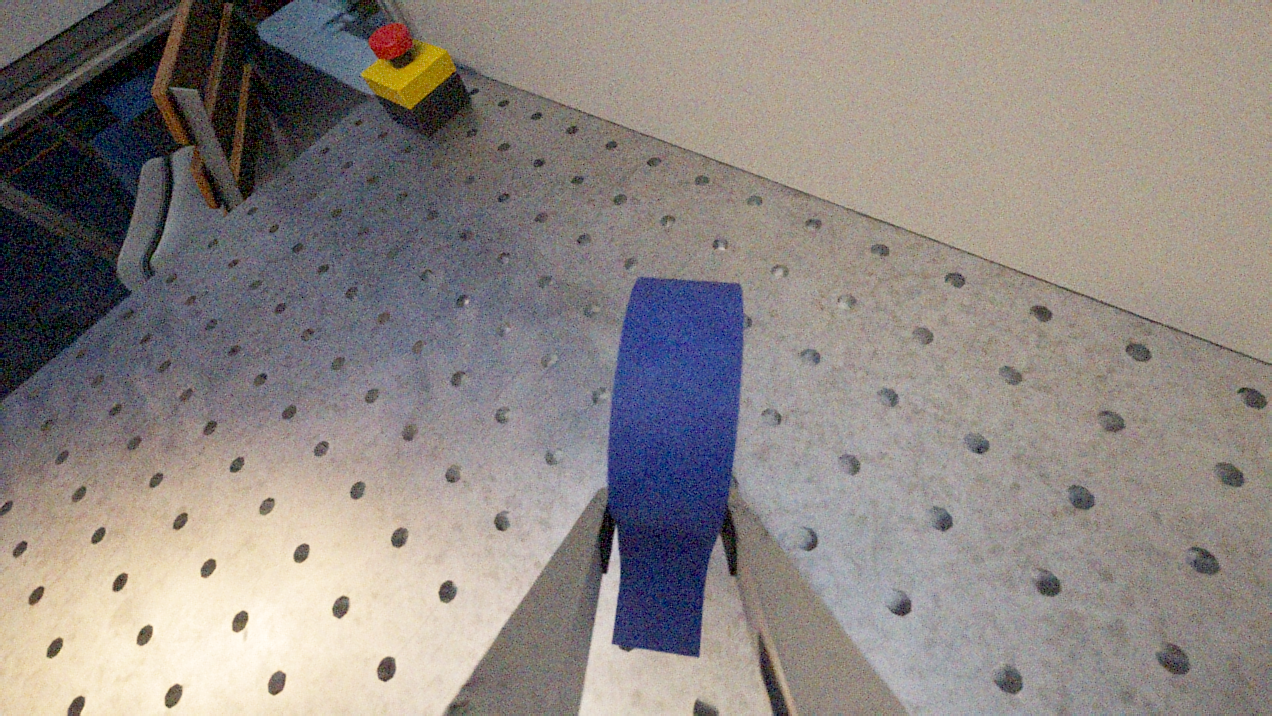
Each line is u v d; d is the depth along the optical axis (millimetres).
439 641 255
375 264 401
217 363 382
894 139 274
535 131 443
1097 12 182
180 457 345
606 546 142
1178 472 228
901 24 226
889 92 255
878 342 286
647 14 313
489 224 397
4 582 324
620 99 396
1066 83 205
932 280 298
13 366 1560
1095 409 247
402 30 421
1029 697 201
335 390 347
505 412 322
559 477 285
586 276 352
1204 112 185
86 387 398
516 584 261
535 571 262
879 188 306
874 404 270
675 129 383
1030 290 283
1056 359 262
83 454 364
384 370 347
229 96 617
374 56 1596
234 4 683
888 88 253
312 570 287
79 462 361
